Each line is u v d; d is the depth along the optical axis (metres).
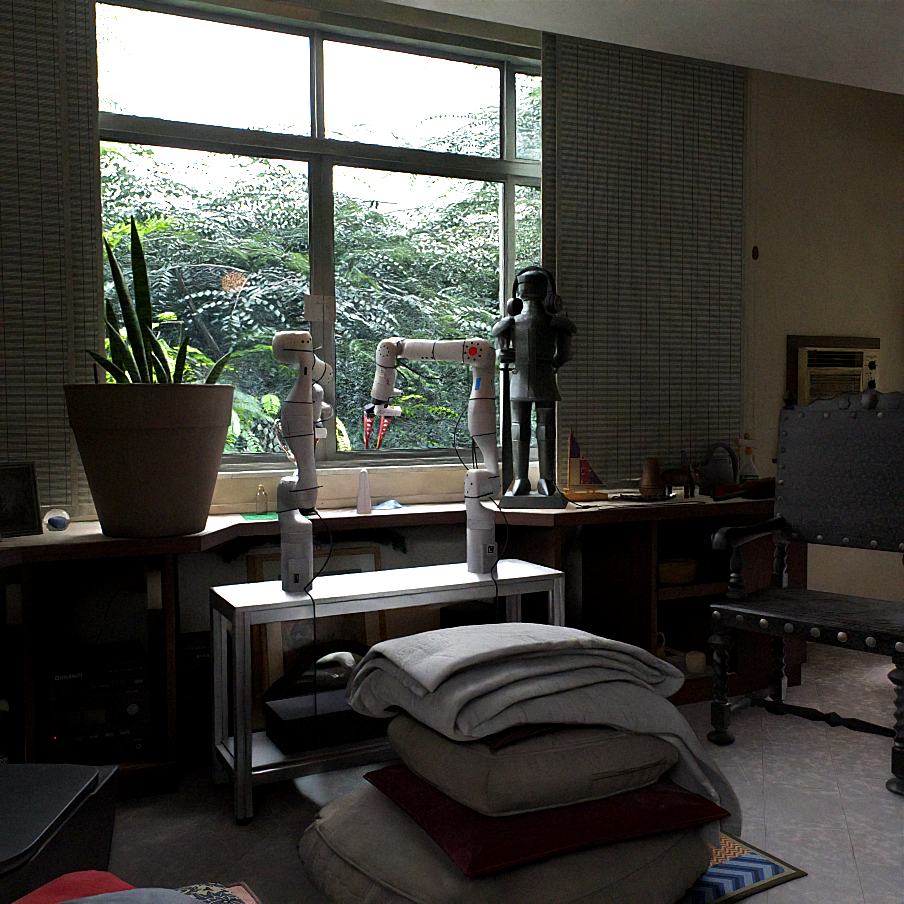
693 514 3.484
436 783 2.050
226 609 2.604
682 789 2.166
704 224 3.933
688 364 3.930
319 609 2.621
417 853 1.981
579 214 3.682
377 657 2.184
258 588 2.760
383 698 2.173
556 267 3.651
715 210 3.955
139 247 2.815
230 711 2.952
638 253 3.803
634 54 3.756
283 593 2.684
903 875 2.270
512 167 3.725
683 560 3.703
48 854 1.616
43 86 2.881
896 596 4.691
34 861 1.557
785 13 3.298
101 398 2.581
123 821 2.582
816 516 3.321
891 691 3.702
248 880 2.256
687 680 3.548
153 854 2.391
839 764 2.959
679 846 2.118
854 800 2.693
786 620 2.944
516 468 3.496
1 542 2.633
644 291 3.823
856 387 4.445
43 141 2.886
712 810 2.077
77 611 3.115
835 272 4.436
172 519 2.697
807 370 4.314
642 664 2.204
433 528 3.635
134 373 2.698
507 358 3.369
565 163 3.647
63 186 2.913
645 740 2.086
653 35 3.481
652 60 3.793
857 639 2.791
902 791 2.708
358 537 3.442
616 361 3.782
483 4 3.201
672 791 2.111
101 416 2.591
